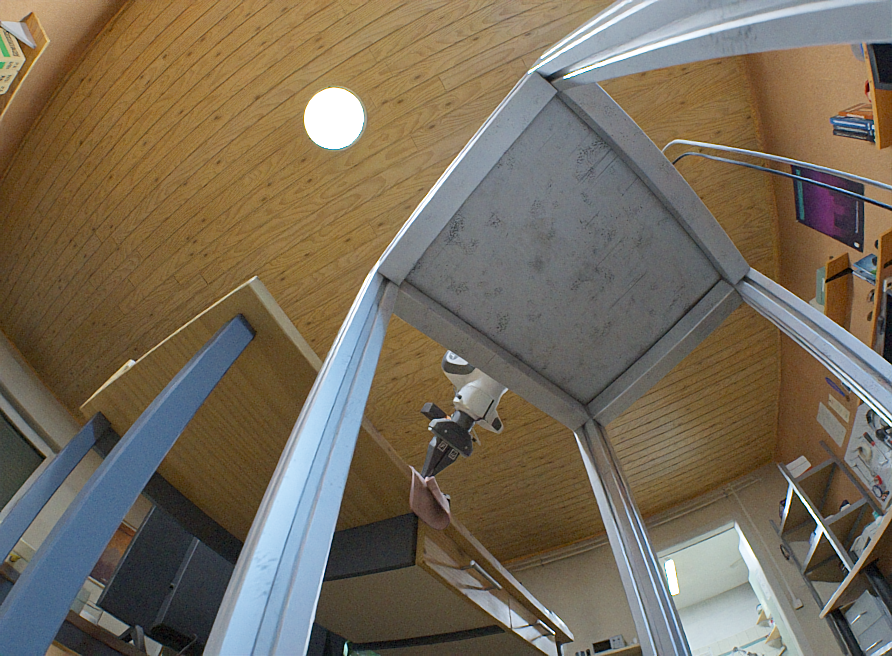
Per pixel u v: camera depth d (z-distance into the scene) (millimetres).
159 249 2079
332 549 753
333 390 292
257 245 2086
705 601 4740
